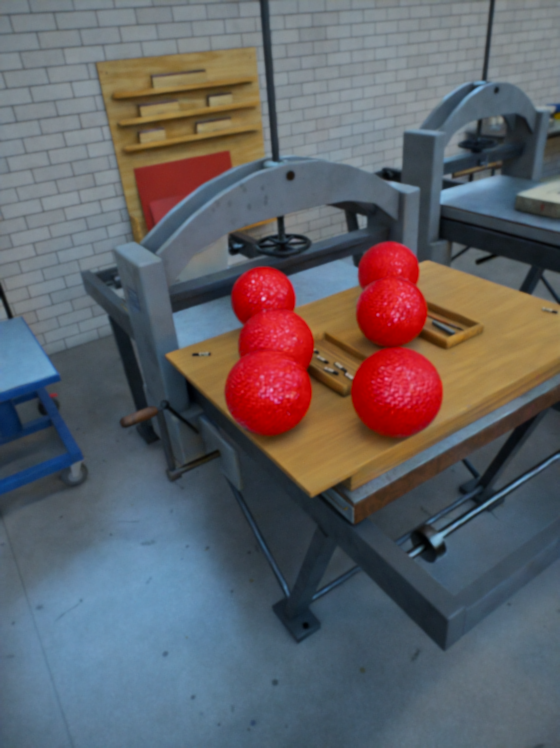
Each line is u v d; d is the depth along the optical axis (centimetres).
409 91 459.0
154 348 184.2
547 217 274.1
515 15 490.1
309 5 381.4
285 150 416.6
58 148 330.7
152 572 216.8
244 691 174.9
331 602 199.7
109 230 367.4
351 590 203.3
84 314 381.2
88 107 330.8
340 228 477.2
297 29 383.5
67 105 324.2
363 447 131.6
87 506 250.8
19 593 213.0
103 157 346.9
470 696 168.6
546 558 129.1
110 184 355.8
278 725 165.6
